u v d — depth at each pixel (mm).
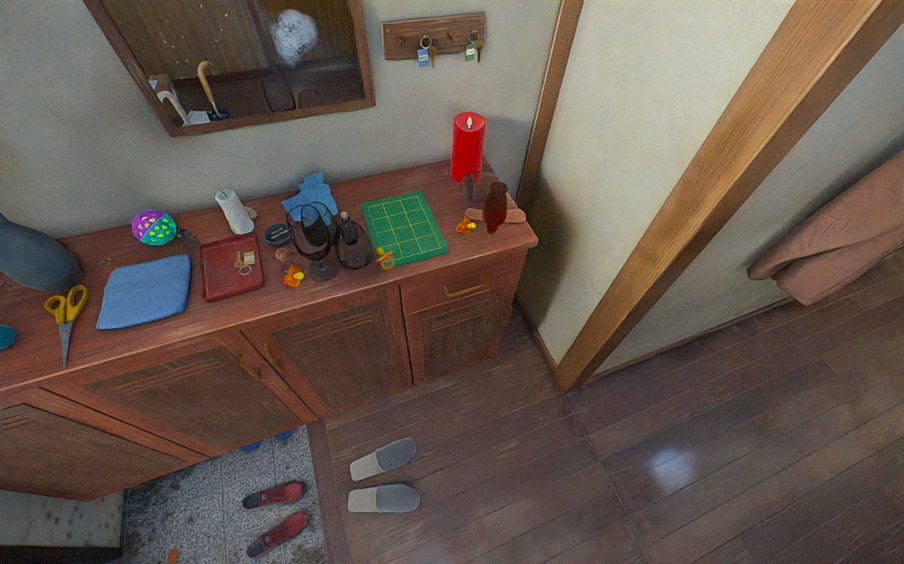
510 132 1231
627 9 856
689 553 1394
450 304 1173
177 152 899
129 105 793
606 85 978
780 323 1995
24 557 1086
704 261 1058
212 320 847
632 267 1053
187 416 1097
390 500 1382
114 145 839
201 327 836
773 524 1464
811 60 566
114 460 1136
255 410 1227
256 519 1517
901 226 885
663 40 795
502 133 1222
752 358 1868
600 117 1029
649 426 1647
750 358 1867
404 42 886
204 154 926
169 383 943
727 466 1574
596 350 1344
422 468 1498
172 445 1206
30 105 734
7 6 626
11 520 1096
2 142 762
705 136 766
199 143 902
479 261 1019
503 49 1004
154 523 1489
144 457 1192
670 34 776
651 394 1730
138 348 800
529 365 1772
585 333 1383
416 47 904
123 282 866
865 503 1528
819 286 1058
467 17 895
